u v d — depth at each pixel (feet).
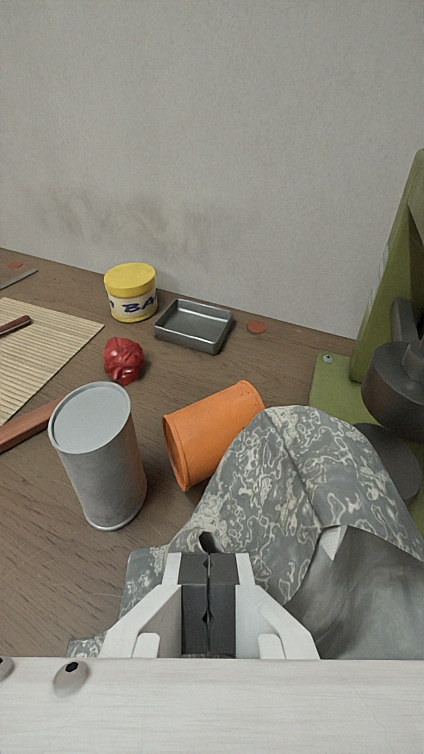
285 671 0.171
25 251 2.505
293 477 0.423
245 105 1.280
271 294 1.659
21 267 2.279
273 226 1.474
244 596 0.267
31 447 1.090
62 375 1.374
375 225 1.277
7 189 2.232
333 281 1.471
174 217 1.702
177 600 0.274
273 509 0.441
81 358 1.463
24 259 2.395
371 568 0.491
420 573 0.483
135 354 1.304
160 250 1.860
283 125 1.253
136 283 1.594
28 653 0.683
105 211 1.909
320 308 1.569
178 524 0.885
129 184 1.731
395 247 0.927
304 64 1.129
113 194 1.817
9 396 1.268
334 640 0.444
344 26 1.034
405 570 0.491
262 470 0.487
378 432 0.929
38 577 0.792
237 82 1.253
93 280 2.096
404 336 0.827
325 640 0.417
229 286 1.758
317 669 0.172
